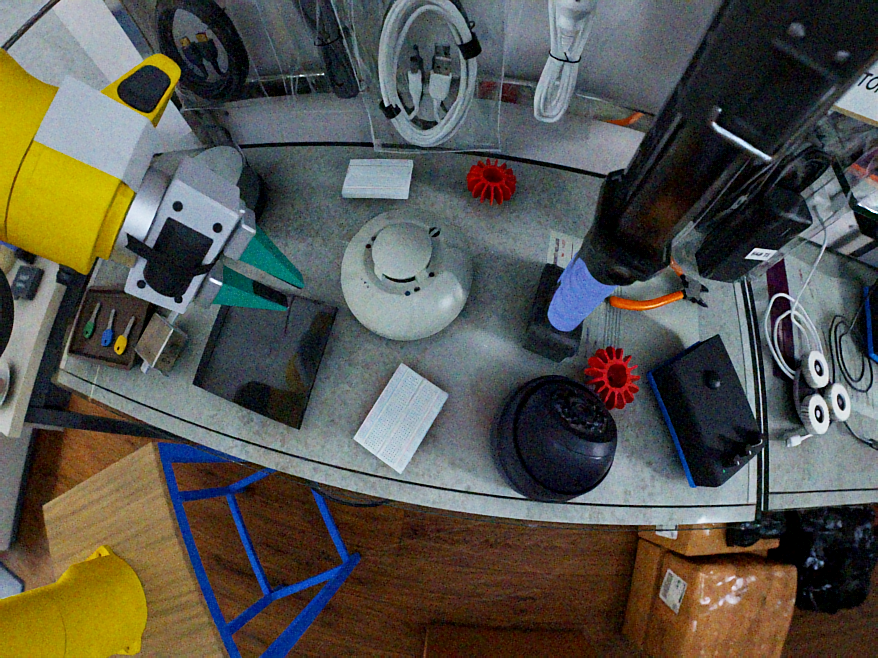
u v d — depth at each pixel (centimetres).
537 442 22.7
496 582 107.9
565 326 27.3
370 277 31.8
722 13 7.0
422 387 31.6
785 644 84.5
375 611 105.7
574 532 111.9
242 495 119.9
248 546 102.0
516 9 26.3
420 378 31.8
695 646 64.9
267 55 33.9
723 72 6.8
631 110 31.6
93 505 42.2
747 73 6.2
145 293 17.9
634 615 93.6
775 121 6.6
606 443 21.5
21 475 113.8
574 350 29.1
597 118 34.0
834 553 73.3
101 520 41.4
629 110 31.7
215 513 117.4
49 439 126.6
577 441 21.3
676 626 71.9
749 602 65.3
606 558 107.7
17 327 47.4
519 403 26.3
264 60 34.5
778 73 5.7
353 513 117.6
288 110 42.4
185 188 15.3
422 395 31.4
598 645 96.6
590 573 106.4
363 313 32.2
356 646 101.1
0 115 7.7
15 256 49.1
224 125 45.2
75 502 42.2
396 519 116.7
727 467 24.0
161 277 16.7
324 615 105.1
